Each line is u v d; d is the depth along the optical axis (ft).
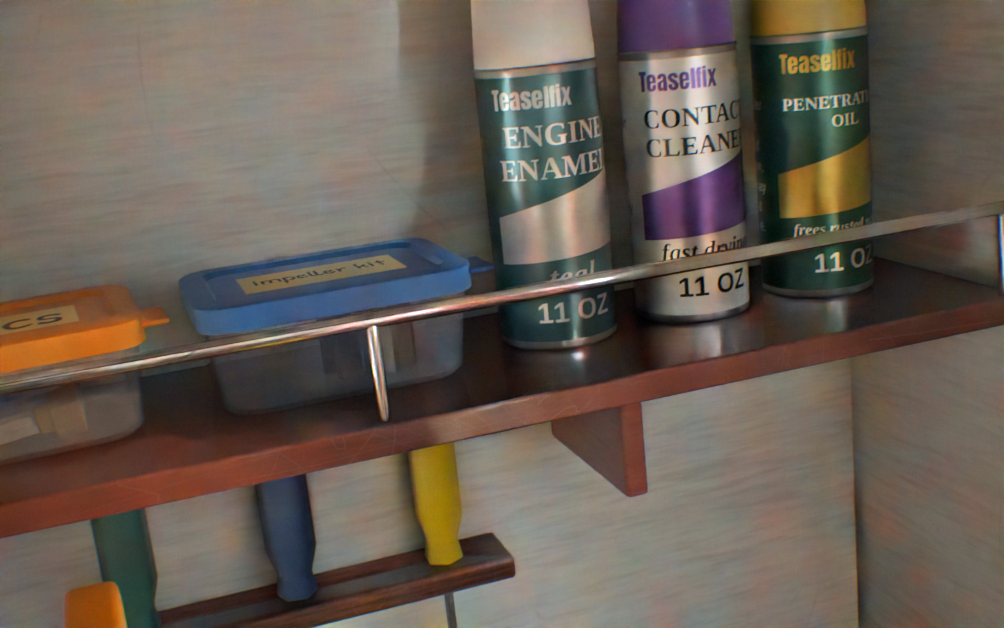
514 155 2.069
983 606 2.507
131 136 2.174
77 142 2.147
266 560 2.422
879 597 2.875
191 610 2.348
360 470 2.448
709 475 2.724
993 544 2.441
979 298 2.207
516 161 2.070
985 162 2.270
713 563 2.777
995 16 2.179
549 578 2.643
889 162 2.547
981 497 2.452
